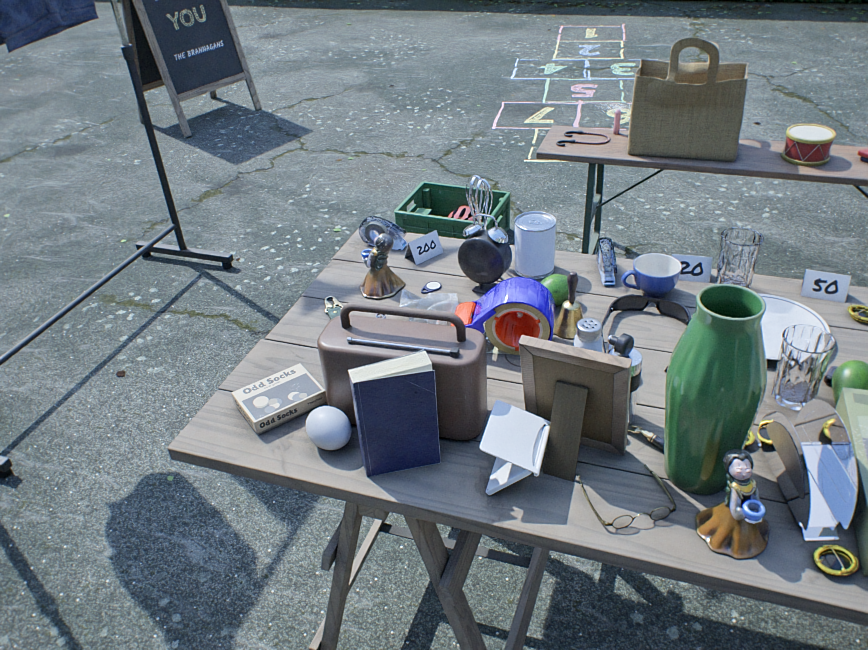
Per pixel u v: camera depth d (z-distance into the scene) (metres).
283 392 1.234
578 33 5.692
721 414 0.944
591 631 1.704
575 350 1.008
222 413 1.246
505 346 1.323
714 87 2.447
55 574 1.914
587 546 0.992
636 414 1.190
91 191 3.826
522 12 6.303
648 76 2.673
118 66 5.654
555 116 4.318
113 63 5.729
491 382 1.273
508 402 1.230
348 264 1.618
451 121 4.345
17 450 2.295
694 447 0.995
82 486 2.158
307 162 3.975
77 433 2.343
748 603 1.740
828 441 1.004
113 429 2.349
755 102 4.323
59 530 2.030
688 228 3.178
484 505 1.057
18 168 4.129
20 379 2.583
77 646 1.745
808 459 1.062
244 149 4.172
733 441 0.978
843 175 2.441
